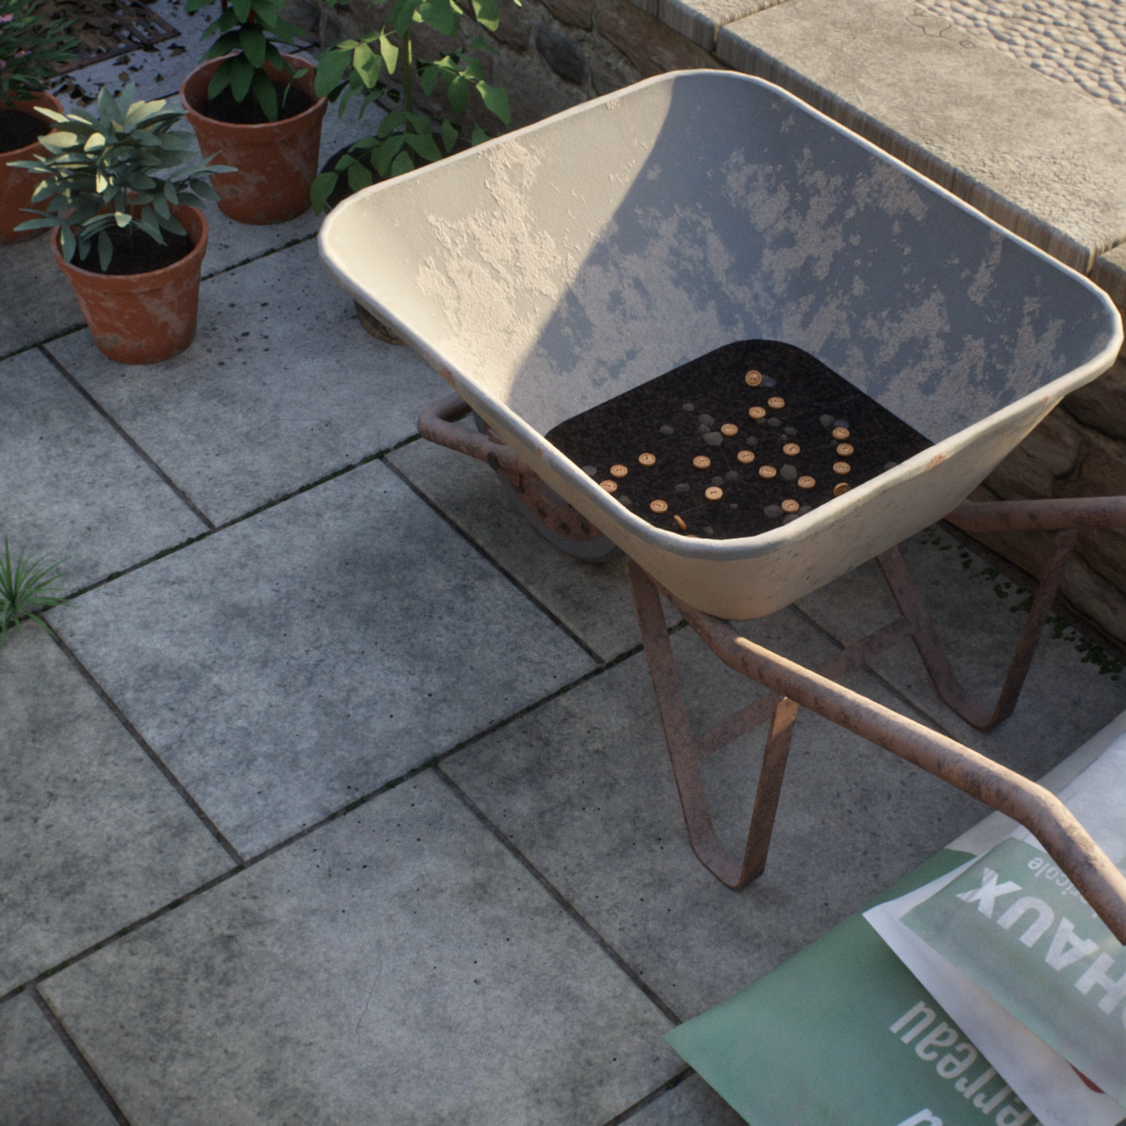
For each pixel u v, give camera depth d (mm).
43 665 2410
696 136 2383
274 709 2363
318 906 2158
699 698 2387
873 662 2434
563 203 2296
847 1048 1922
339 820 2244
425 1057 2024
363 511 2617
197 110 3049
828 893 2180
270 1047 2030
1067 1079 1808
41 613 2477
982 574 2548
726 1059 1959
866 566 2556
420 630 2461
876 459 2227
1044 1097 1819
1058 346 2111
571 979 2095
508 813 2255
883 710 1744
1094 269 2201
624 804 2267
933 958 1915
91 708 2361
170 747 2318
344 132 3288
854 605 2505
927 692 2399
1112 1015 1747
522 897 2171
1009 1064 1843
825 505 1833
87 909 2151
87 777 2284
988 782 1567
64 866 2192
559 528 2527
